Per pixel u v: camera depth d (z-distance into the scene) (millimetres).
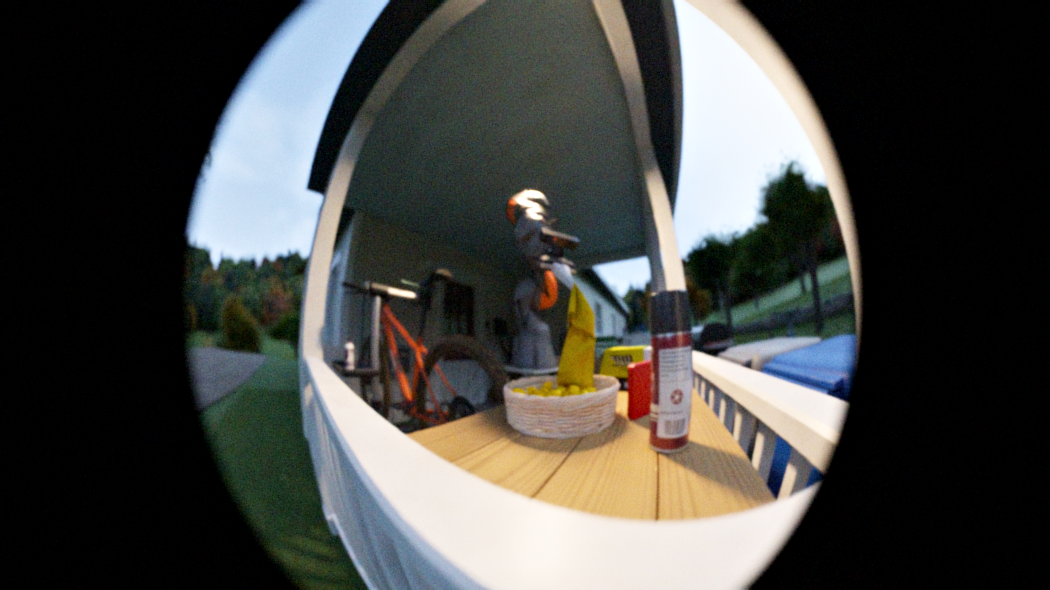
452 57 838
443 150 1585
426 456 167
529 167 1870
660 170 1729
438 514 95
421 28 541
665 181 1867
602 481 193
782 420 106
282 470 676
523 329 1127
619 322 11212
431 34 588
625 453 245
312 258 731
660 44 634
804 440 56
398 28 568
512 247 3658
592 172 1897
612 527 81
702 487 125
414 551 70
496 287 4577
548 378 568
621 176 1902
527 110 1275
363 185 1778
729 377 310
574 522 91
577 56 853
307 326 693
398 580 164
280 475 614
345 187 875
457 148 1587
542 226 742
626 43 621
